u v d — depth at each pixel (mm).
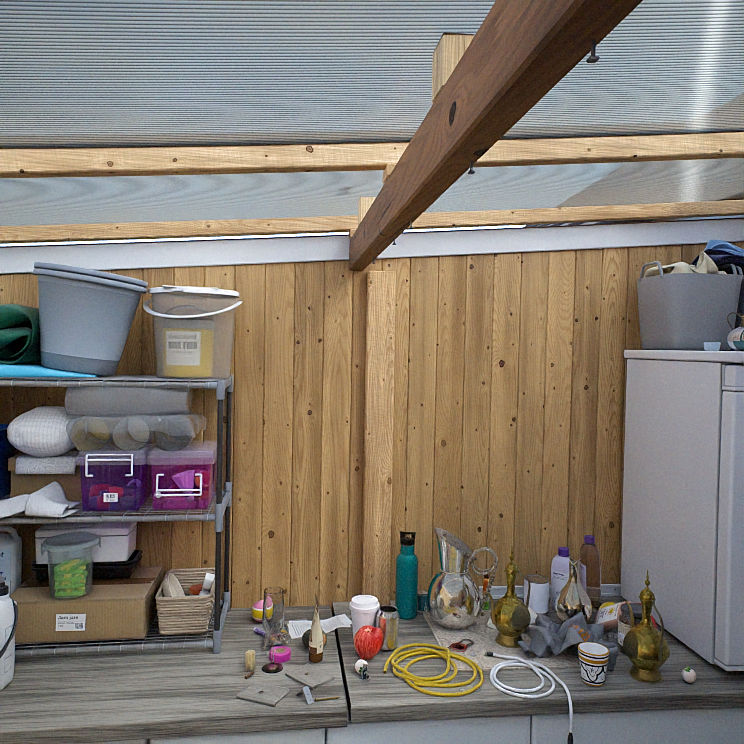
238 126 1280
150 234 2154
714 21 962
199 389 2250
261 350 2270
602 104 1281
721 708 1820
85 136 1293
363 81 1093
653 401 2206
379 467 2287
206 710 1659
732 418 1825
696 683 1828
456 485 2371
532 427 2398
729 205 2393
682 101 1296
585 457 2427
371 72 1059
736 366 1816
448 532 2208
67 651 1905
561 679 1826
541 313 2386
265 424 2281
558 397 2406
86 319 1908
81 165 1353
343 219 2228
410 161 1162
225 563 2251
